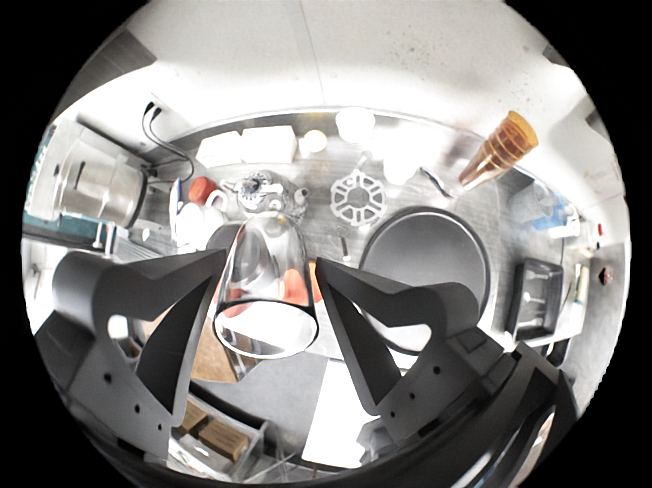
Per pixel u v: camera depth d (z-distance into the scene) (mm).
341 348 68
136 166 512
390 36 147
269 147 412
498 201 388
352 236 407
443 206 381
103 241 537
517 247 361
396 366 58
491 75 127
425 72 202
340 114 286
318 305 400
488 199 360
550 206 236
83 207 182
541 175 269
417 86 245
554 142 137
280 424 1192
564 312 260
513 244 365
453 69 166
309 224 426
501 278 364
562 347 380
